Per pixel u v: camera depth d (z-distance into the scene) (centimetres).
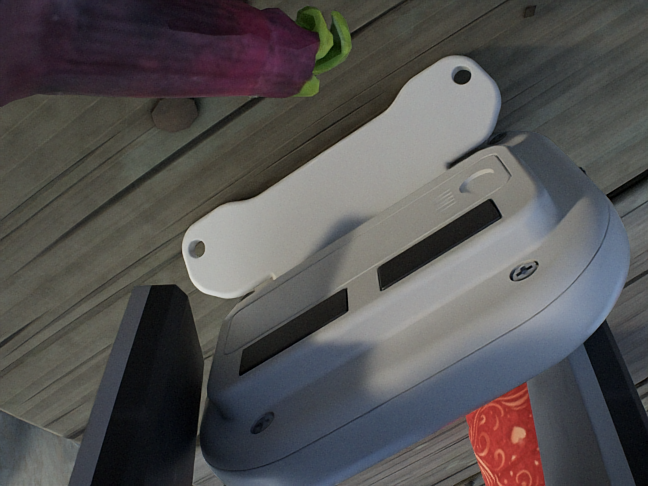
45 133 12.5
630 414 9.3
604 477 8.6
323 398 10.6
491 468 23.2
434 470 28.8
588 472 9.3
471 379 9.9
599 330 10.7
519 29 14.0
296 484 10.6
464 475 30.2
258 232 14.6
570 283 9.6
